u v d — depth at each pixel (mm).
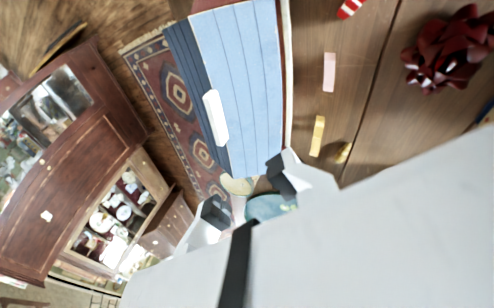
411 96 100
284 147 358
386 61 93
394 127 157
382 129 179
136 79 1127
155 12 541
